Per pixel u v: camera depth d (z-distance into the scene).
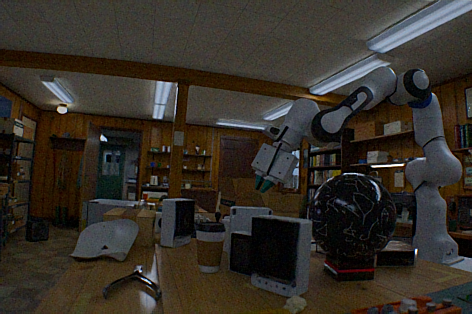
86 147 5.000
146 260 0.673
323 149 4.720
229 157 6.702
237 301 0.470
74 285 0.457
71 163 5.662
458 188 2.675
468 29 1.841
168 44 2.607
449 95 2.854
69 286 0.449
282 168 0.938
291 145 0.954
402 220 2.722
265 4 1.913
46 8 1.922
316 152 4.991
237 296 0.493
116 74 3.080
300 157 6.040
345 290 0.529
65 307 0.370
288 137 0.953
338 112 0.889
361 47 2.411
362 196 0.563
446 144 0.945
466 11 1.545
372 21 1.978
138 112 5.556
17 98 4.366
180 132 3.137
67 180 5.605
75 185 5.646
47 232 3.965
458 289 0.483
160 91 3.866
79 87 3.992
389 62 2.478
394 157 3.621
